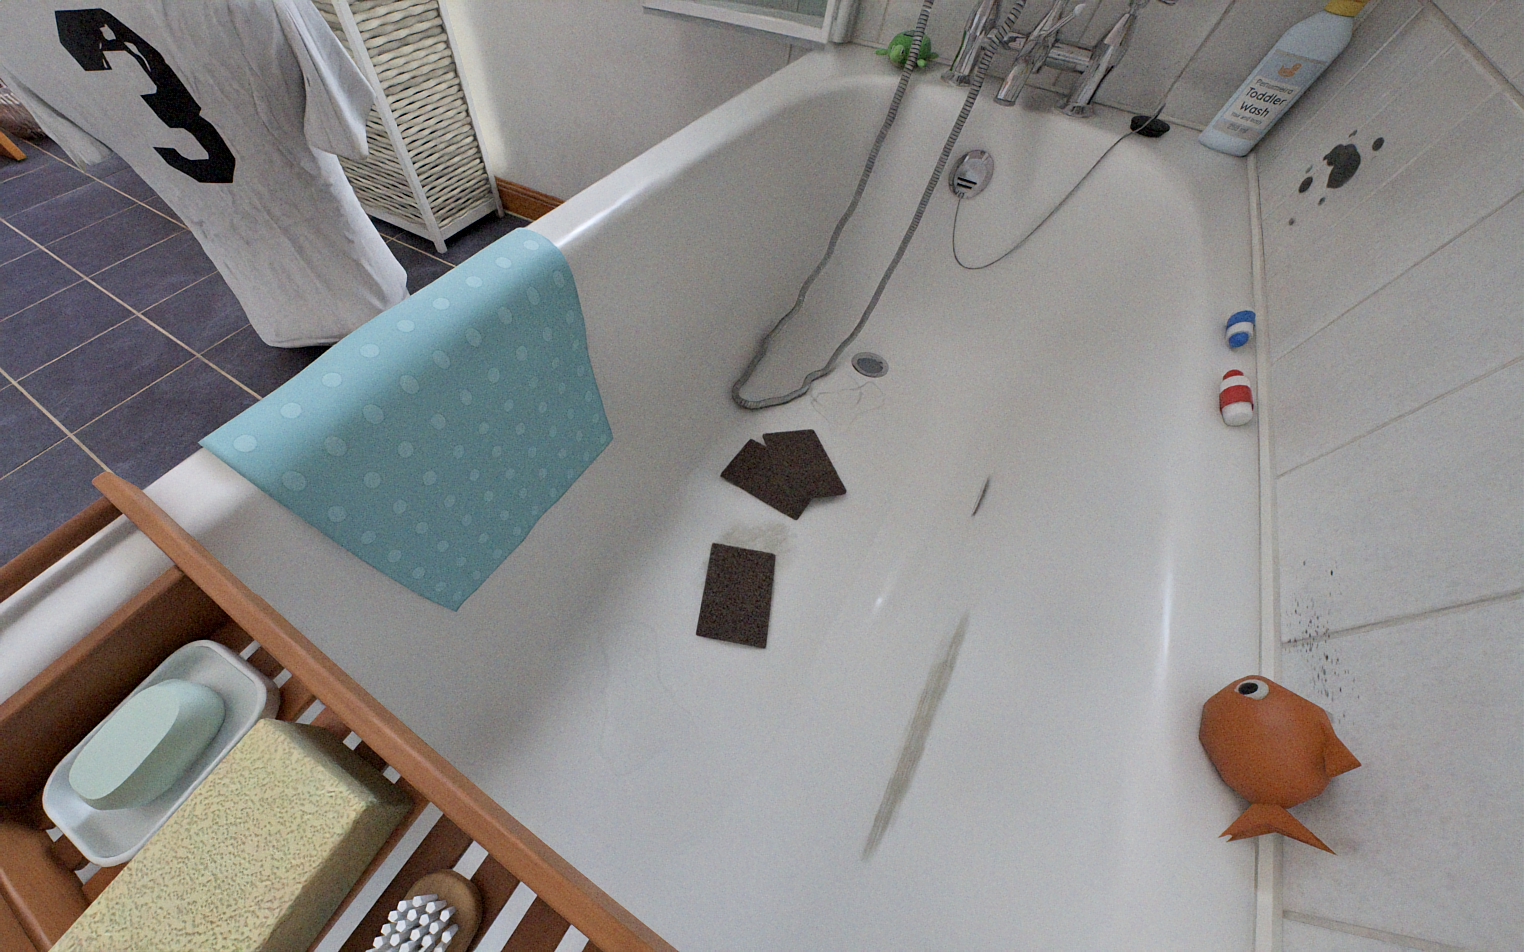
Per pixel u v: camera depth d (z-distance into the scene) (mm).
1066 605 346
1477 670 172
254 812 186
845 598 660
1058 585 368
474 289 382
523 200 1406
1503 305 227
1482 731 163
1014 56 613
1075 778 255
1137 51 595
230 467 298
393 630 455
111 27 616
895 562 681
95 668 224
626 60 963
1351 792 188
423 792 192
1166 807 213
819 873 430
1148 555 298
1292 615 249
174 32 636
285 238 907
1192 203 508
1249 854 204
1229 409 332
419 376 356
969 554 555
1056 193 659
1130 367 453
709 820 525
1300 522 272
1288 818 185
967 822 309
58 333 1174
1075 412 509
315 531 342
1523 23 297
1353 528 242
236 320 1204
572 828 518
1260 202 501
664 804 532
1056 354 644
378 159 1196
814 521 720
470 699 568
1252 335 370
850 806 457
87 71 650
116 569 261
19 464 964
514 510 527
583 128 1136
